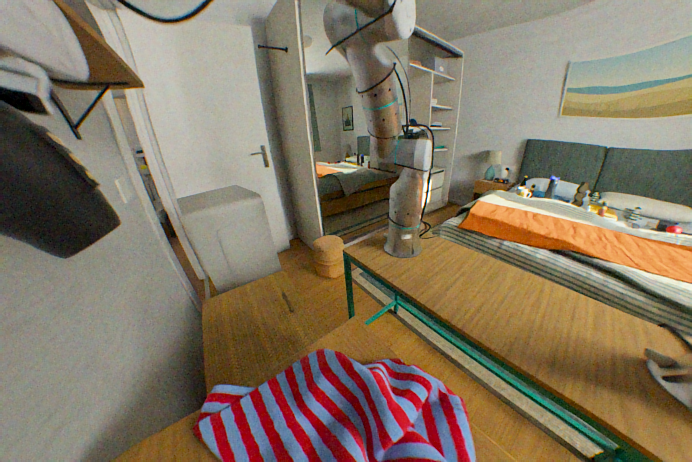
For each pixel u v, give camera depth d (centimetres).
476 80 245.5
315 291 158.0
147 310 48.5
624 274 64.6
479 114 258.8
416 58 252.0
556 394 31.0
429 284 62.0
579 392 29.6
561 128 192.5
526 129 221.3
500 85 225.9
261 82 165.2
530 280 59.9
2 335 17.4
